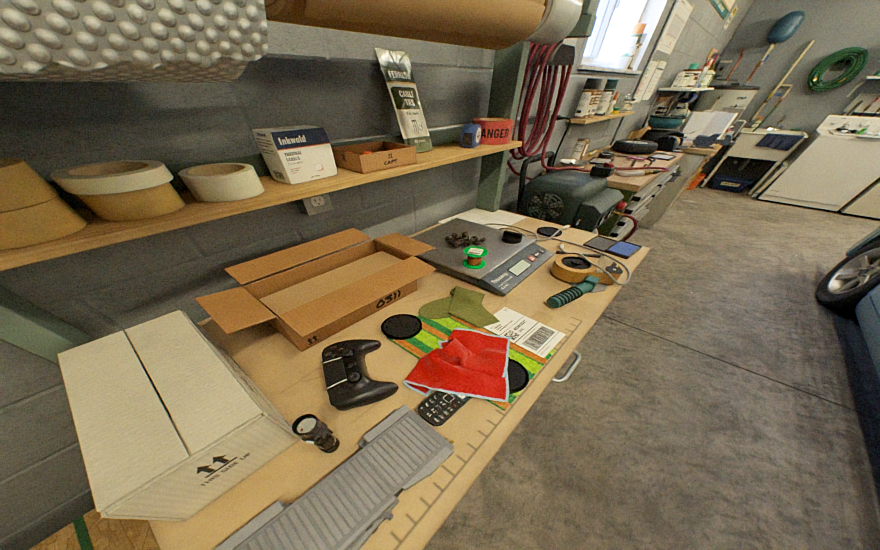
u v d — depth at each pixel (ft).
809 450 3.776
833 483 3.466
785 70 10.975
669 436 3.897
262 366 1.807
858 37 9.720
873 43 9.631
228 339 1.987
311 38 1.778
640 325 5.675
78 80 0.797
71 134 1.331
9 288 1.452
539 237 3.362
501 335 2.032
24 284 1.481
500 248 2.785
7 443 1.791
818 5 9.788
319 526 1.083
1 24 0.516
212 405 1.161
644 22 5.489
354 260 2.405
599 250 3.111
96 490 0.919
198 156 1.697
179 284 1.997
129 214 1.261
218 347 1.637
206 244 1.983
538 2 1.613
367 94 2.215
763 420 4.105
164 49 0.678
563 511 3.198
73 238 1.137
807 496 3.352
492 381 1.686
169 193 1.345
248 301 1.708
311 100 1.962
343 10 1.031
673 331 5.552
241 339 1.989
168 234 1.799
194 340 1.444
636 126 8.303
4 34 0.526
